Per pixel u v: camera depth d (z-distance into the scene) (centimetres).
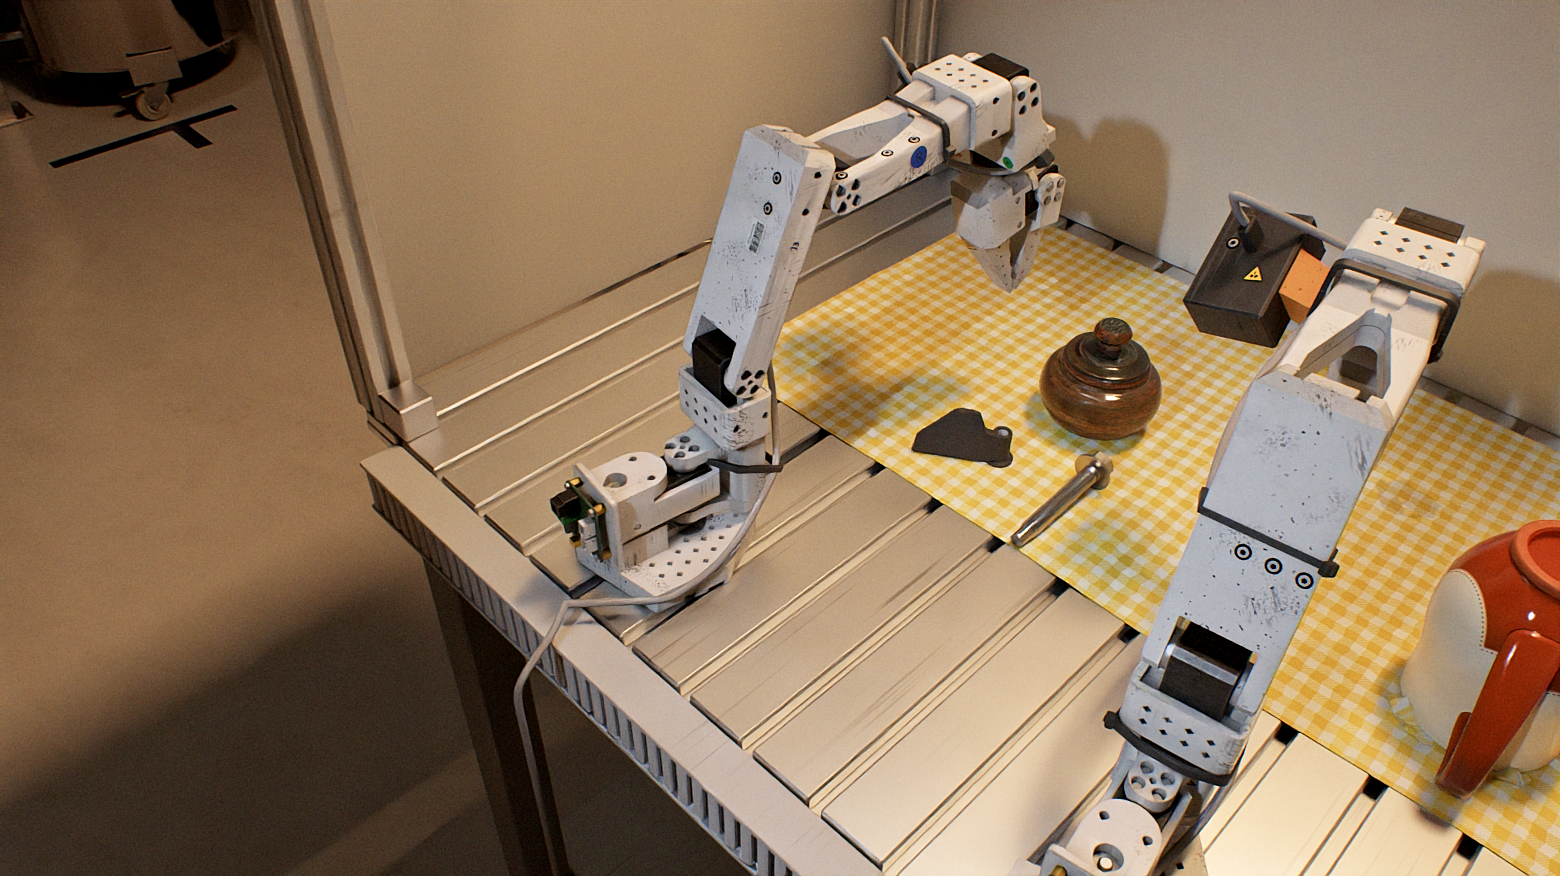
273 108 322.0
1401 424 82.9
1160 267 99.9
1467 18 74.4
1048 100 101.0
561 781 157.7
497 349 88.5
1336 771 60.4
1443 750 61.4
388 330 77.9
